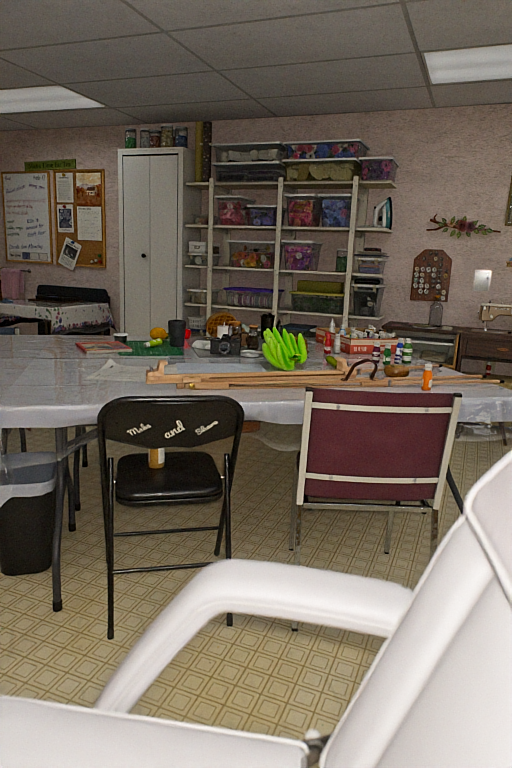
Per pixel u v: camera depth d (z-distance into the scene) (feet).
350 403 5.487
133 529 8.066
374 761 1.907
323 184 13.709
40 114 15.682
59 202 17.714
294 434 12.847
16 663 5.372
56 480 6.950
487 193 13.232
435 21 8.711
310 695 5.125
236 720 4.814
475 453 12.075
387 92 12.310
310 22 8.922
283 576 2.384
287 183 13.897
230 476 6.297
